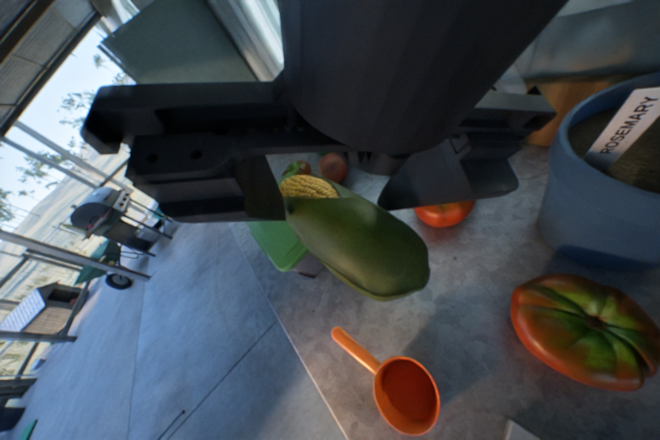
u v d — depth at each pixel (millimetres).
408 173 116
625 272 182
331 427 886
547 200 197
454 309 237
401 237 107
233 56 809
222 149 54
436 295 255
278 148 57
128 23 600
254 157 83
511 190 80
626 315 136
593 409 150
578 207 156
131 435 1378
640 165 134
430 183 100
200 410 1238
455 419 185
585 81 212
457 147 82
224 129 60
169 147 52
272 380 1139
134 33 618
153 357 1754
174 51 695
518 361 186
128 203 2874
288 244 301
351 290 315
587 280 157
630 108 108
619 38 193
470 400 187
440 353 219
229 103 52
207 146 54
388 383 224
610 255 165
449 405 192
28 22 1824
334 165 430
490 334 208
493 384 186
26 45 2077
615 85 153
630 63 203
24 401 2570
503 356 193
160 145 52
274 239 323
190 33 699
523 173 285
